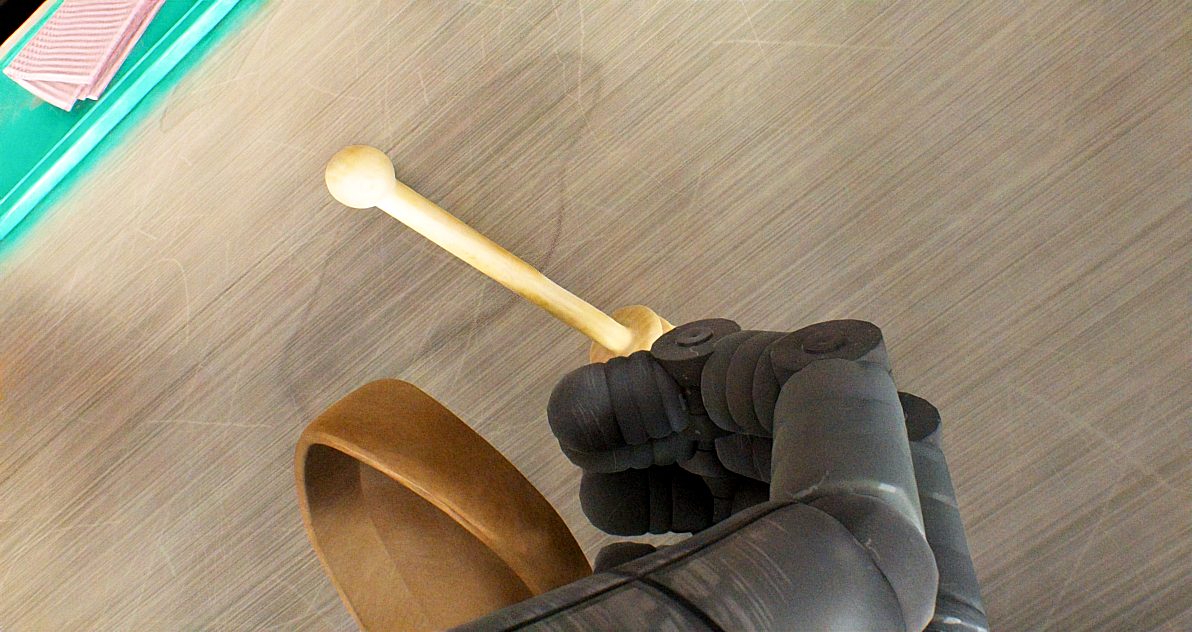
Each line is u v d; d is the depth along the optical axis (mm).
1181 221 217
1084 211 231
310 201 441
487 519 189
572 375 145
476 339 331
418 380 338
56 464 456
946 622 109
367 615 238
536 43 400
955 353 232
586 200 334
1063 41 257
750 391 134
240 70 561
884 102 281
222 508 366
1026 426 214
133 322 482
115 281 517
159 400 431
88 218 582
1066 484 204
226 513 363
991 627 199
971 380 226
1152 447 198
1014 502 208
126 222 547
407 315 359
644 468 171
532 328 318
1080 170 236
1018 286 231
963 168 255
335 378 366
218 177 508
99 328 501
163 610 356
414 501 226
